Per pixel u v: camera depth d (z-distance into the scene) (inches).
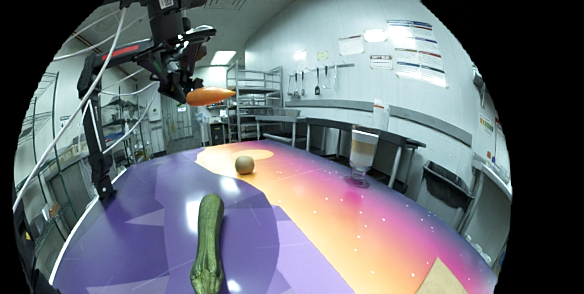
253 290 5.30
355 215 9.18
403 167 32.56
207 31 5.74
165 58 9.21
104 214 9.28
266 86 86.79
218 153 24.49
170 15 3.29
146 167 21.13
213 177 15.27
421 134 23.90
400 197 11.00
